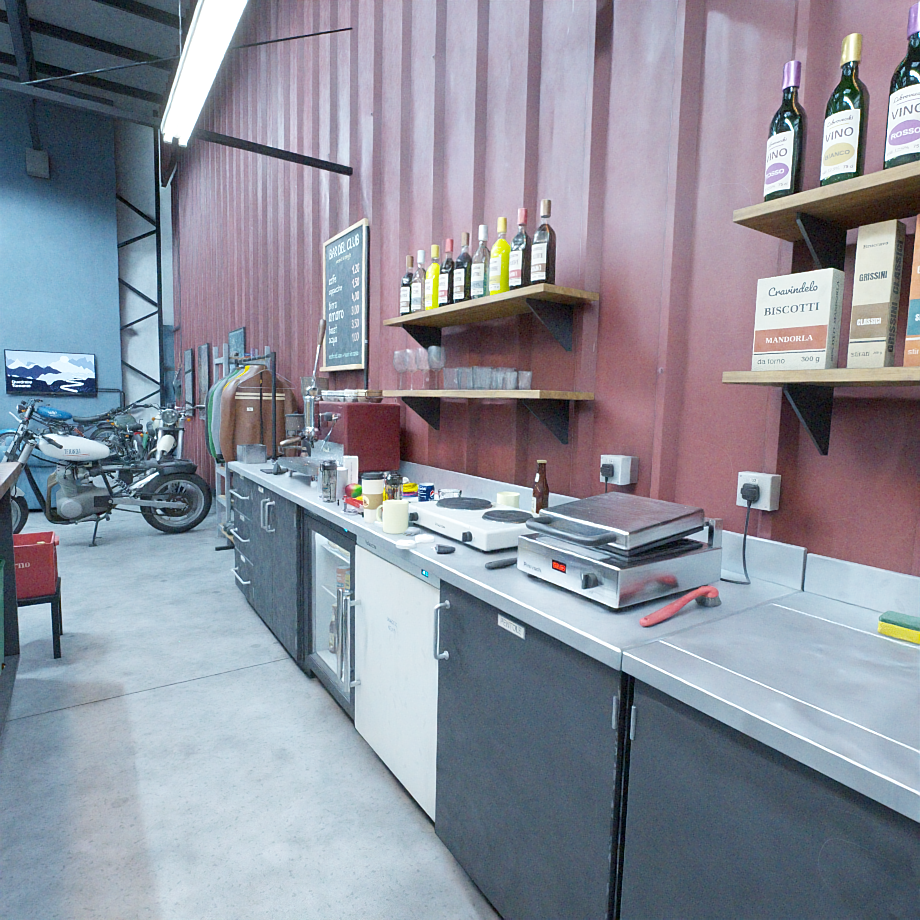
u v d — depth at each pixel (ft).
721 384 5.083
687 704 2.963
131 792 6.201
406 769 5.862
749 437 4.886
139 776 6.466
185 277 29.616
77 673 8.795
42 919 4.657
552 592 4.212
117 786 6.289
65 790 6.196
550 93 6.750
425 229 9.266
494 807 4.474
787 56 4.501
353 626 7.002
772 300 3.971
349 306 11.485
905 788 2.111
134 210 36.642
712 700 2.769
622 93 5.870
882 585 3.926
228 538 16.235
